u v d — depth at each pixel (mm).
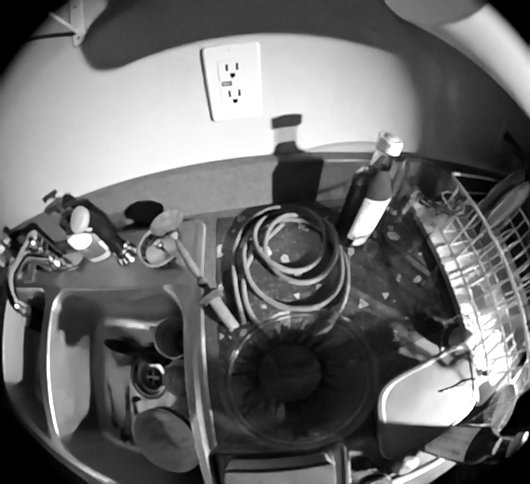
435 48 142
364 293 292
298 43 172
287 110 258
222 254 332
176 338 407
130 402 306
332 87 229
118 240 288
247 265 313
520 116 172
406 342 244
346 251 333
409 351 236
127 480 95
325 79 218
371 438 168
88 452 114
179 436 255
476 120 240
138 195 313
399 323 262
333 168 333
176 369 349
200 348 247
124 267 314
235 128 272
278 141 302
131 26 101
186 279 305
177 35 137
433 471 91
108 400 292
